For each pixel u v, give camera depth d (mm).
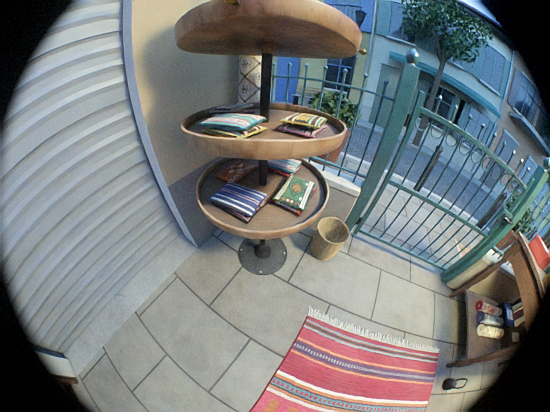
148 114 434
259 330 673
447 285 747
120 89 374
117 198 572
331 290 860
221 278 882
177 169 671
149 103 415
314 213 550
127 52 263
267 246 1030
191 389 363
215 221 461
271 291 850
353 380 432
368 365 484
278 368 517
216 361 515
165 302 700
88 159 372
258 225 496
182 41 204
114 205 564
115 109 403
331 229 1146
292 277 925
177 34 178
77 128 278
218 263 956
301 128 383
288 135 391
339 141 358
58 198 266
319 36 208
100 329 407
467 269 598
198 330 625
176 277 836
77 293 356
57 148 219
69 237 338
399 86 466
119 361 324
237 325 682
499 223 361
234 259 991
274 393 409
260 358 557
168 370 408
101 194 483
